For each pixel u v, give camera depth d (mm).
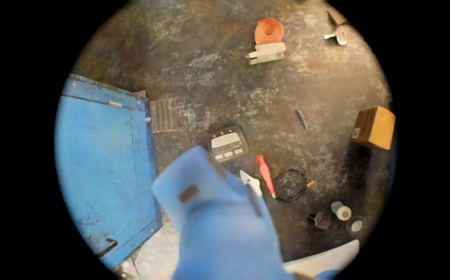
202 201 132
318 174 456
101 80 605
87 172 287
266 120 480
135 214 412
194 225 112
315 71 444
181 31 522
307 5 433
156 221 508
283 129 471
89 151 296
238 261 73
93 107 308
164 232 573
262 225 111
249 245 89
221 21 492
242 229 101
